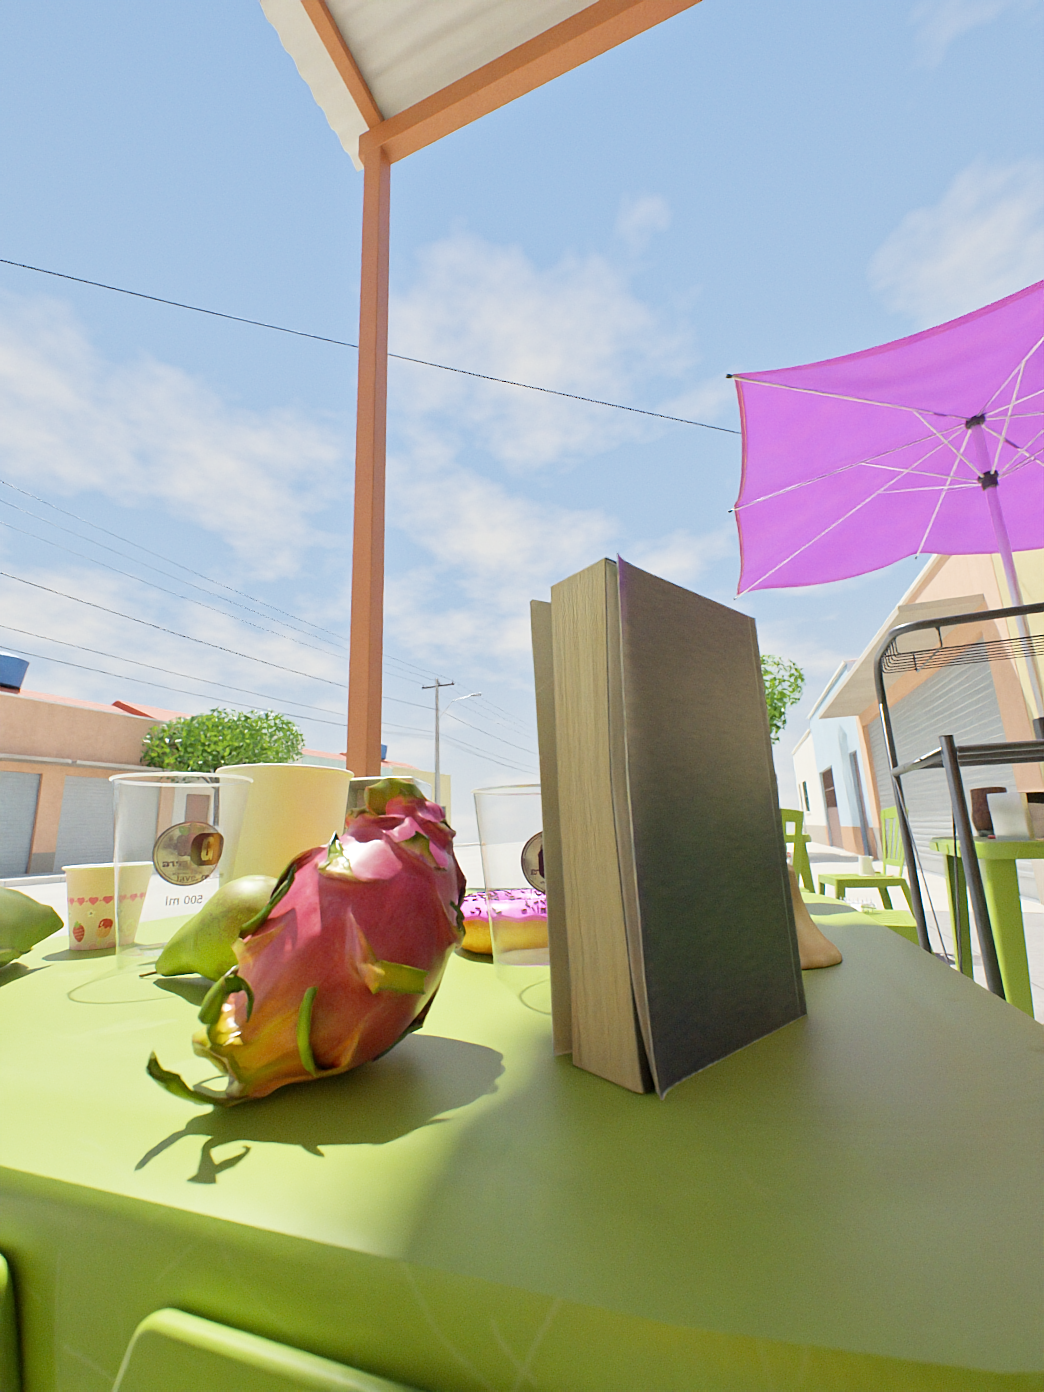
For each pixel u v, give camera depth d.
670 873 0.199
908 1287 0.099
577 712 0.213
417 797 0.248
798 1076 0.183
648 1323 0.096
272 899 0.195
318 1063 0.180
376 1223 0.120
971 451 2.327
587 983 0.195
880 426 2.060
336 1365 0.104
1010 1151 0.140
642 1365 0.093
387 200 1.995
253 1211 0.126
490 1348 0.099
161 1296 0.122
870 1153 0.139
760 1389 0.088
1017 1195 0.124
